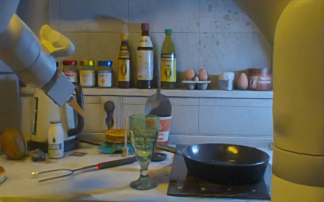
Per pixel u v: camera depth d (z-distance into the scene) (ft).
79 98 3.624
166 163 3.272
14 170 2.980
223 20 4.393
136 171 3.000
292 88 1.208
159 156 3.535
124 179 2.776
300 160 1.209
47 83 2.141
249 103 4.050
